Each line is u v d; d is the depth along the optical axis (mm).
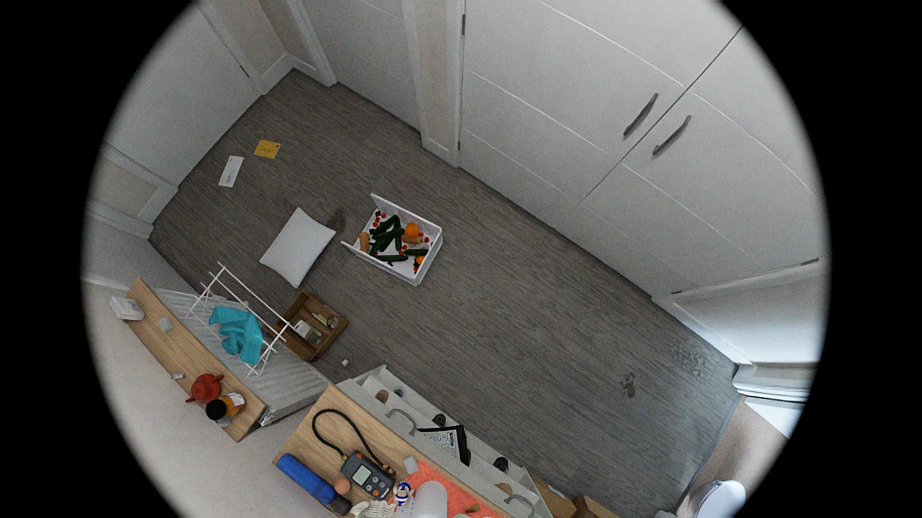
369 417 925
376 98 2016
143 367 846
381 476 854
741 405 1718
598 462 1661
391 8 1230
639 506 1607
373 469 859
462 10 976
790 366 1401
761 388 1525
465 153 1809
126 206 1692
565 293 1851
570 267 1883
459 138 1706
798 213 790
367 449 888
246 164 2002
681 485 1627
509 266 1880
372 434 915
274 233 1907
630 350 1787
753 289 1170
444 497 822
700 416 1709
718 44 607
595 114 1030
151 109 1505
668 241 1332
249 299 1824
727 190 924
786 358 1379
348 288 1844
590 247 1828
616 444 1680
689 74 719
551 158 1377
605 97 948
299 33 1690
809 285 945
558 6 785
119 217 1632
